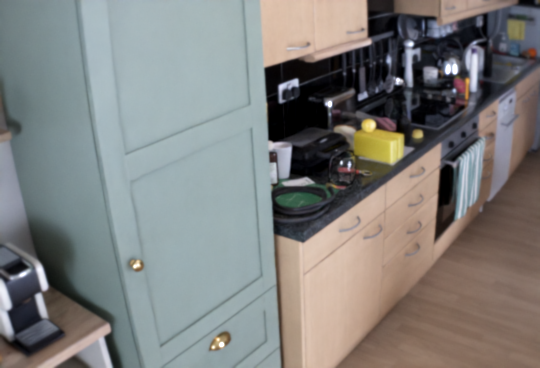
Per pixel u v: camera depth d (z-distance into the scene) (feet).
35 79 4.645
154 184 4.946
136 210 4.846
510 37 14.810
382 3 10.646
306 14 7.103
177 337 5.579
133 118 4.595
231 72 5.389
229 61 5.332
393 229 8.501
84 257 5.191
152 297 5.222
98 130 4.312
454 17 10.975
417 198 8.991
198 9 4.861
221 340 6.063
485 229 12.234
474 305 9.776
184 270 5.493
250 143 5.854
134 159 4.672
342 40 7.889
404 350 8.858
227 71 5.343
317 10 7.268
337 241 7.194
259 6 5.435
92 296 5.396
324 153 7.731
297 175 7.868
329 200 6.910
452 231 10.846
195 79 5.043
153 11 4.479
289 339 7.221
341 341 7.993
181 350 5.669
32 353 4.617
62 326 5.029
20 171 5.454
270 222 6.392
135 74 4.501
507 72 13.085
